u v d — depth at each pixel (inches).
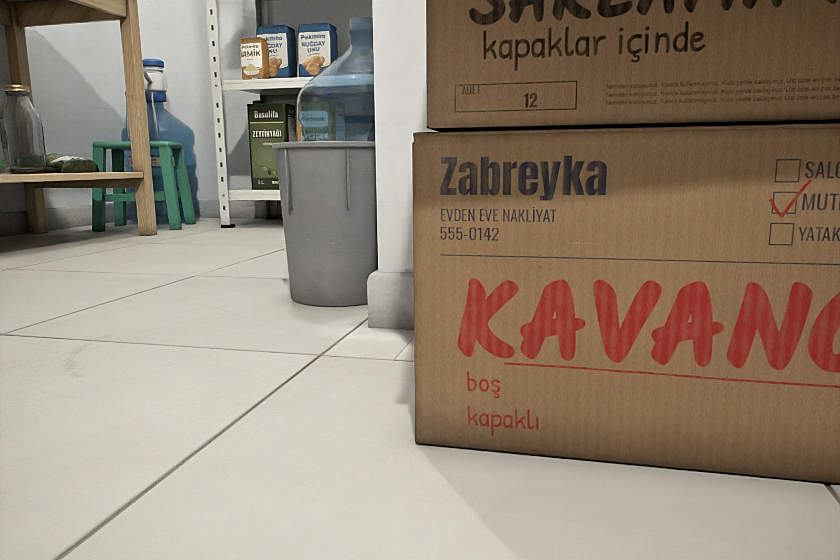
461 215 17.88
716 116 16.09
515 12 16.62
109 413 22.23
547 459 18.48
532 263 17.67
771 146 15.73
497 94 17.06
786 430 16.85
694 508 15.80
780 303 16.34
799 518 15.31
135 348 30.15
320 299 38.42
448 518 15.47
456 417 19.02
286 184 37.45
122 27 74.36
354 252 37.85
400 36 30.89
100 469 18.12
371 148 37.01
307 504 16.18
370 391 24.15
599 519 15.36
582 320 17.64
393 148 31.98
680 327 17.04
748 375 16.83
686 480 17.18
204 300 40.72
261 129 88.07
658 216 16.66
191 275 50.19
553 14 16.44
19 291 44.26
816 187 15.67
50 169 73.10
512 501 16.22
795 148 15.62
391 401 23.11
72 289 44.78
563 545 14.33
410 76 31.13
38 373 26.65
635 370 17.53
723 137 15.95
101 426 21.12
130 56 74.79
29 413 22.31
